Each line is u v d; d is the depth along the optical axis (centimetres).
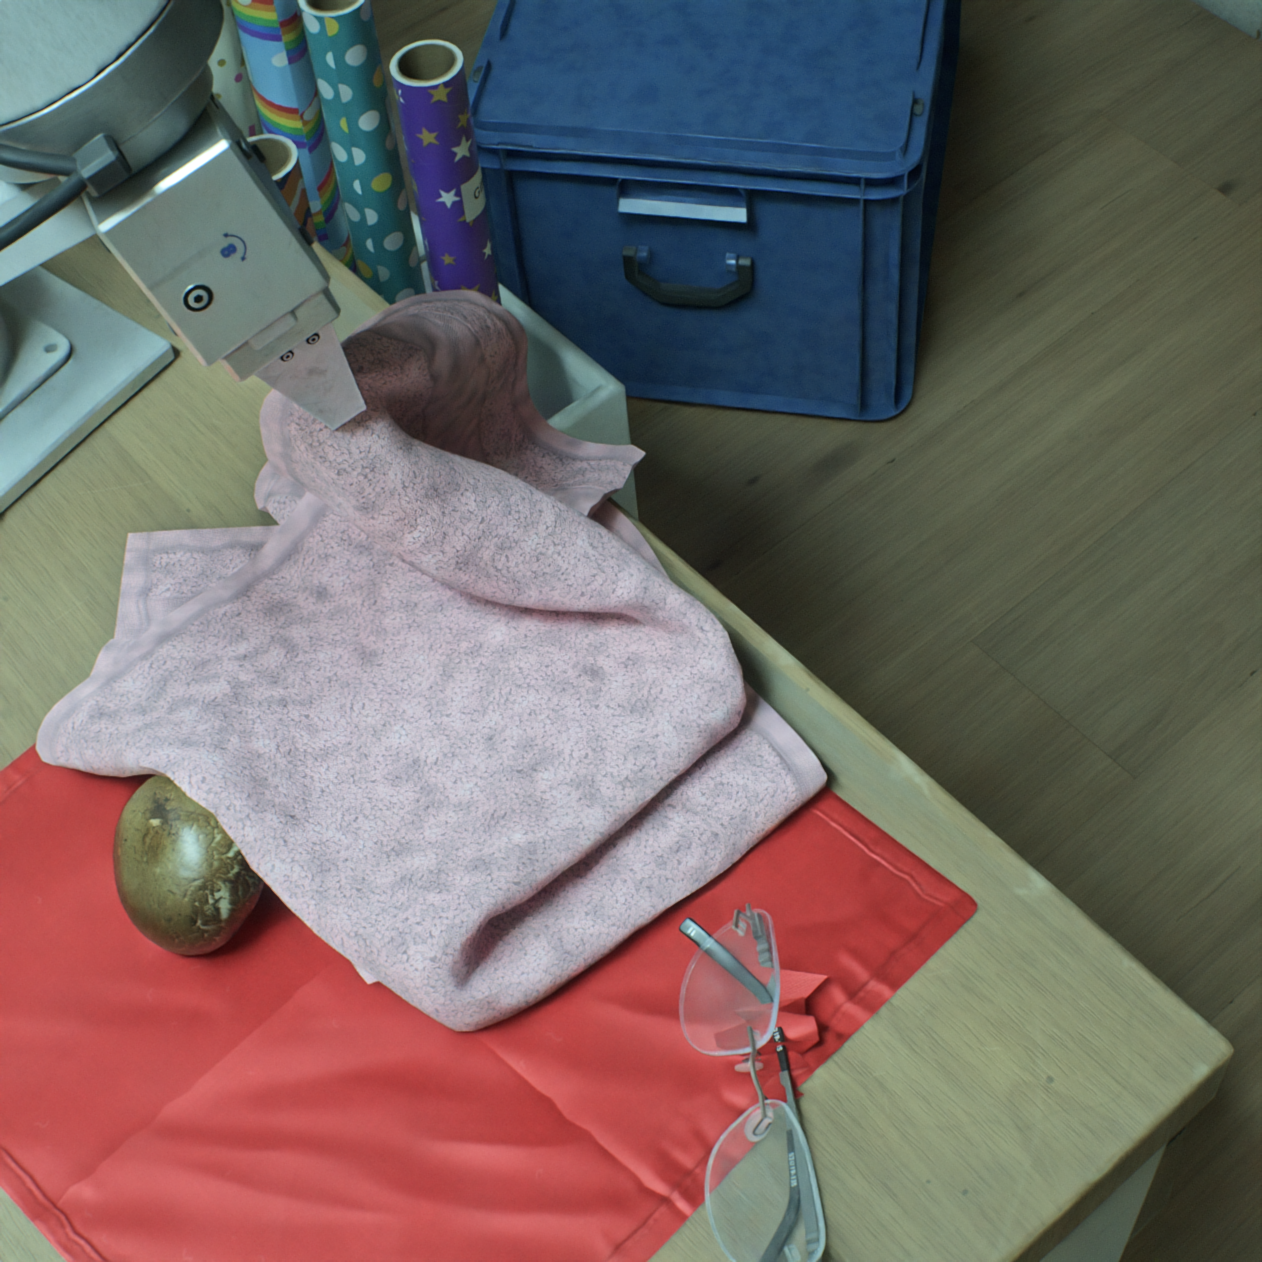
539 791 68.4
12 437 81.5
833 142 175.5
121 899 68.0
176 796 67.2
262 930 69.5
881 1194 63.2
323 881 65.9
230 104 146.1
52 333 84.0
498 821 67.6
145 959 69.1
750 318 192.1
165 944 67.4
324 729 70.2
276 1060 66.8
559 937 67.0
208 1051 67.0
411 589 74.3
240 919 67.4
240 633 73.6
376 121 130.1
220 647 73.0
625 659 71.5
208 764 67.3
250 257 56.1
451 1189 64.0
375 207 135.3
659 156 175.7
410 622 73.2
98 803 72.7
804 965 67.8
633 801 68.1
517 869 65.8
